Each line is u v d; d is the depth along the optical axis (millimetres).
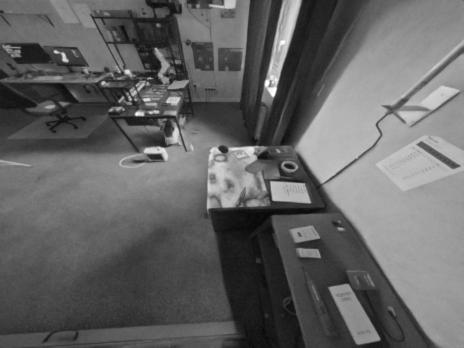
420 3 471
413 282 509
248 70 2352
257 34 1769
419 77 478
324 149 918
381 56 586
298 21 851
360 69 673
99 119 2955
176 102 1977
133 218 1535
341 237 682
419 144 483
